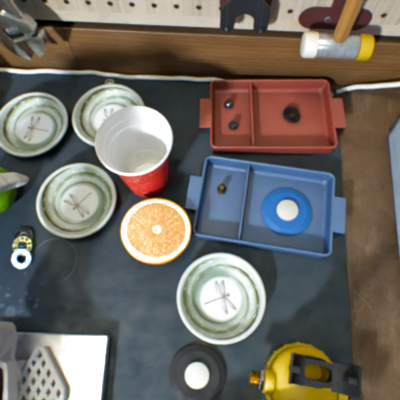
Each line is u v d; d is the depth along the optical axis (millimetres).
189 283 434
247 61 515
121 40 498
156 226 434
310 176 482
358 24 439
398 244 462
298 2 418
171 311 438
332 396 363
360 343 424
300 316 433
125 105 528
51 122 522
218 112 527
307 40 410
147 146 471
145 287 448
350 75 524
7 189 441
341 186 488
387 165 500
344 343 421
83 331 433
